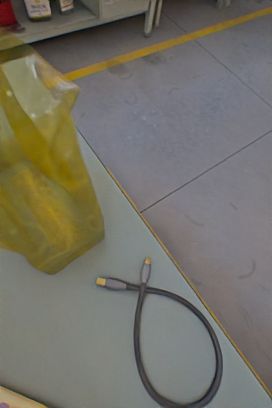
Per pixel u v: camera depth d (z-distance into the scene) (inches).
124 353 11.09
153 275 12.84
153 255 13.33
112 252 13.13
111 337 11.31
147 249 13.44
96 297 12.02
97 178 15.13
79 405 10.06
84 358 10.82
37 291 11.82
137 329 11.29
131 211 14.38
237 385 11.05
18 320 11.18
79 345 11.02
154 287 12.56
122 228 13.82
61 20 60.74
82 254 12.89
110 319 11.65
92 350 10.99
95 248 13.12
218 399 10.72
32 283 11.96
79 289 12.09
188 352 11.41
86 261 12.75
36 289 11.86
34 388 10.14
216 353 11.37
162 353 11.27
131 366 10.89
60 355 10.76
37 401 9.96
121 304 12.01
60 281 12.15
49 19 59.81
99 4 59.40
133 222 14.07
